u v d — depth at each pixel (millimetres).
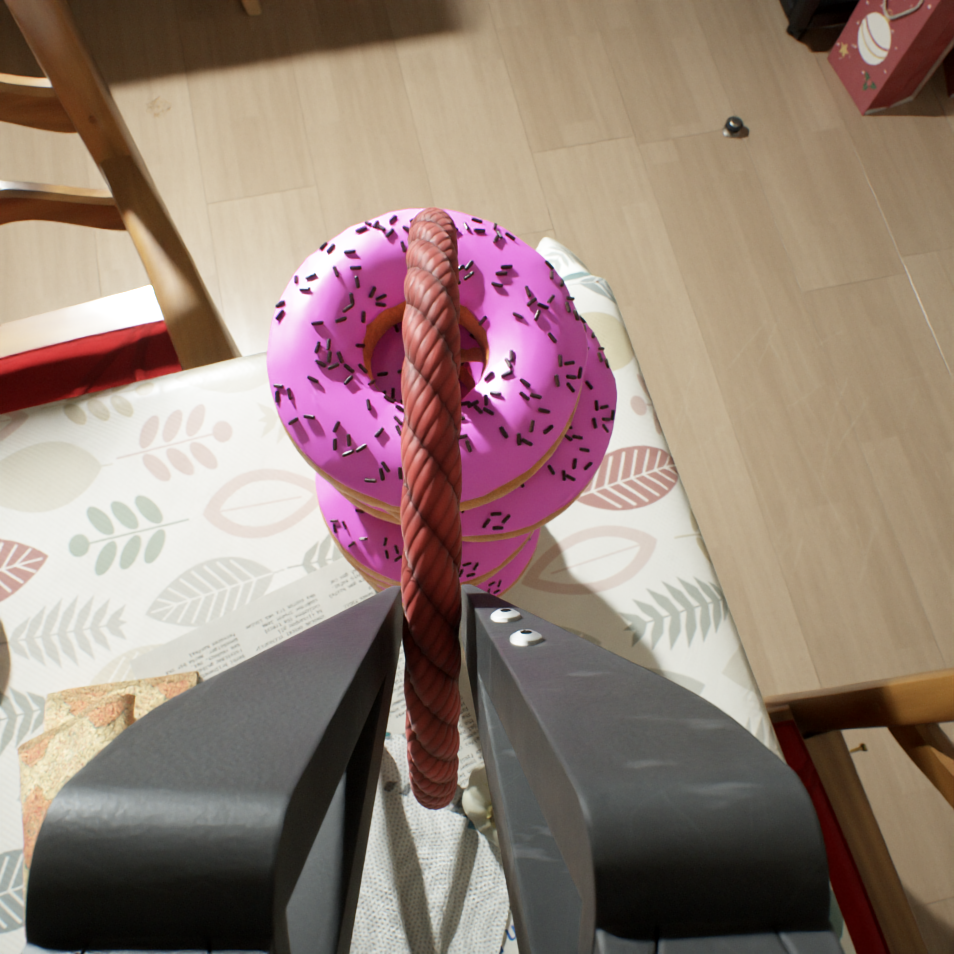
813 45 1610
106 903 66
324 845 106
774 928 68
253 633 485
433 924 436
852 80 1557
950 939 1158
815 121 1557
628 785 72
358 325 275
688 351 1410
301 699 91
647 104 1557
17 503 502
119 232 1443
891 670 1264
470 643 135
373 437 260
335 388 264
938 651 1274
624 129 1539
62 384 846
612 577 500
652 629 491
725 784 72
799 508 1335
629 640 489
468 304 280
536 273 276
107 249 1433
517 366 267
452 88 1554
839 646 1272
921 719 632
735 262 1463
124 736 80
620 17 1615
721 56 1595
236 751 78
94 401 524
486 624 119
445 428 129
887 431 1378
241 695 91
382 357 303
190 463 513
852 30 1516
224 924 66
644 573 501
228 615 488
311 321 269
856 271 1466
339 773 92
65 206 766
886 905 763
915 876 1180
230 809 69
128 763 75
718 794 71
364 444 259
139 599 490
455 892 446
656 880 68
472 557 361
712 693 482
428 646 132
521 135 1528
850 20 1513
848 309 1443
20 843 449
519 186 1496
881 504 1341
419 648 134
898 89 1525
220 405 524
